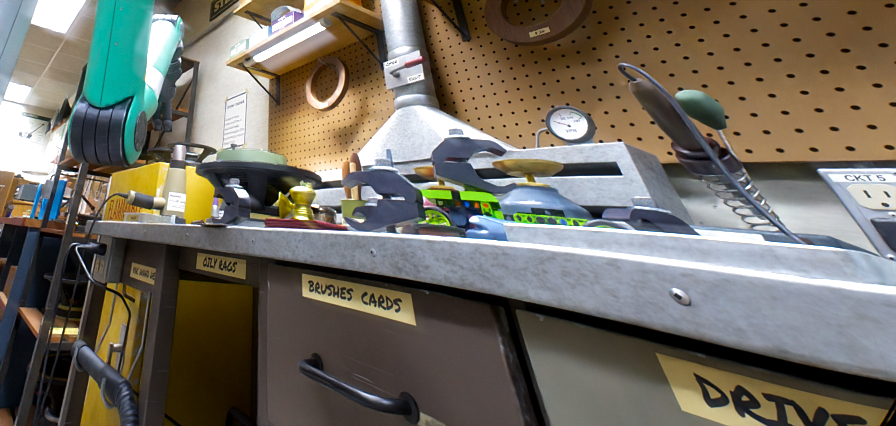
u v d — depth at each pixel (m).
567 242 0.308
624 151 0.683
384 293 0.399
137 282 0.981
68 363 2.068
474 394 0.320
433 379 0.345
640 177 0.661
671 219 0.518
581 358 0.279
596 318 0.358
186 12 3.172
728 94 0.694
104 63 0.597
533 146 0.880
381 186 0.508
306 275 0.487
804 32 0.660
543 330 0.297
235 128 2.001
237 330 1.361
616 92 0.799
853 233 0.603
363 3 1.467
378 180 0.514
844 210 0.612
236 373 1.309
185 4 3.253
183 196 1.277
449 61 1.105
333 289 0.449
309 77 1.498
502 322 0.324
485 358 0.320
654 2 0.797
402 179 0.497
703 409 0.240
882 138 0.590
